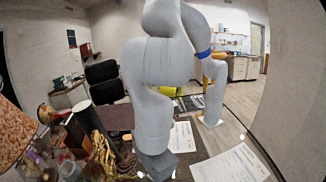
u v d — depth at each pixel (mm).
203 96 805
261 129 844
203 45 325
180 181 309
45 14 798
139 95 141
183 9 249
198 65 2754
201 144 444
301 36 219
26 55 650
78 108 253
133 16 2400
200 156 387
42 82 1028
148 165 205
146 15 131
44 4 673
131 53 112
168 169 182
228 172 271
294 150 327
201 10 2337
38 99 931
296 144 323
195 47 348
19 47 485
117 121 657
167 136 184
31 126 185
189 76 129
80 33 2000
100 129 304
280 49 489
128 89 131
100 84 1231
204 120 534
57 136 542
